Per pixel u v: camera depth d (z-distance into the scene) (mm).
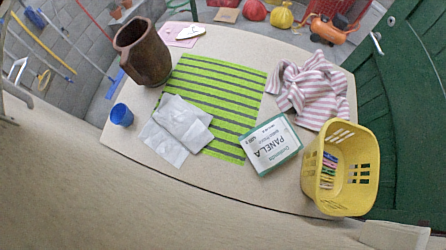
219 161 365
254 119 388
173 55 441
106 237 58
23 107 149
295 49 450
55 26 505
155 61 321
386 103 384
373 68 439
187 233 111
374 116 455
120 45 277
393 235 90
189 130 356
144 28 295
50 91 783
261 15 1523
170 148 370
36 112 212
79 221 54
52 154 103
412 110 242
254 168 361
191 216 156
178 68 427
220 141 376
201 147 361
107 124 389
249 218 223
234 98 402
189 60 434
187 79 417
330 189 342
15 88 113
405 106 275
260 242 133
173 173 358
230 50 443
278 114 363
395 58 287
